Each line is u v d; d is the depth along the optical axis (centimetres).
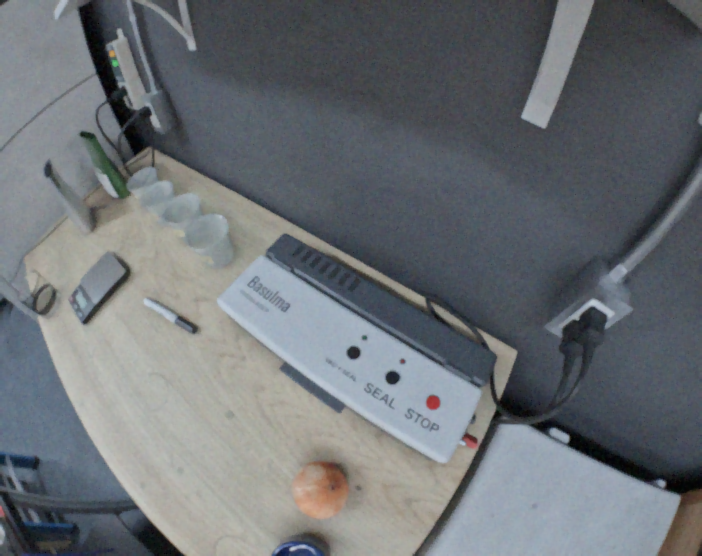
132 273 51.9
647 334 25.1
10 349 116.8
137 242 56.7
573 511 29.5
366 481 33.0
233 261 53.7
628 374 30.9
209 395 39.3
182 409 37.6
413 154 32.2
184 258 54.1
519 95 20.3
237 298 40.3
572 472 34.1
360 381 33.9
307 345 36.5
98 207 63.7
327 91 32.3
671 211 14.9
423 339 37.1
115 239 57.4
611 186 19.7
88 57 47.9
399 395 32.8
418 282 49.8
